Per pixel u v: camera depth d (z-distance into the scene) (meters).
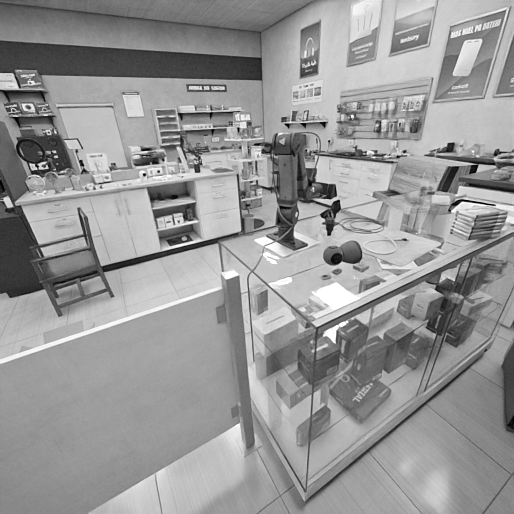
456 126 3.095
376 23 3.577
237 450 1.281
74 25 4.336
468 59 2.841
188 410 1.003
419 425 1.343
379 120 3.794
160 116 5.205
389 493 1.107
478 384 1.528
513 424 1.273
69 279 2.815
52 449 0.780
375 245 1.029
